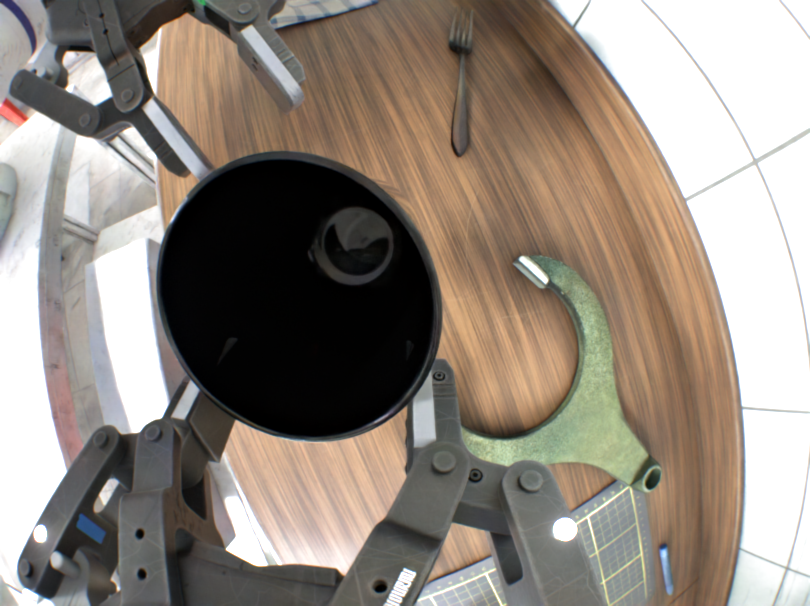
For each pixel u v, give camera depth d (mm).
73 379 884
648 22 161
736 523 178
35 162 310
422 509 59
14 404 257
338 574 51
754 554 148
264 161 65
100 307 701
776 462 148
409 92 273
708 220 200
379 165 260
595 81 241
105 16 59
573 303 242
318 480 224
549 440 226
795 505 112
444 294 249
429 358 77
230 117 259
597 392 233
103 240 824
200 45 272
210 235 91
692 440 246
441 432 80
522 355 247
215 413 89
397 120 268
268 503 218
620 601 214
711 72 136
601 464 225
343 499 223
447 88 277
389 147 263
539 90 286
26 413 259
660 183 225
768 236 145
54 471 254
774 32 66
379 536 50
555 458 224
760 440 171
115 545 54
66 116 69
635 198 261
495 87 281
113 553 52
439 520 57
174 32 274
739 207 165
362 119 266
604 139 268
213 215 85
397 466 229
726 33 104
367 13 288
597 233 266
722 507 203
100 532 50
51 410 270
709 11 104
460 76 269
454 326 246
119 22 63
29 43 83
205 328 95
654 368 253
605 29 206
